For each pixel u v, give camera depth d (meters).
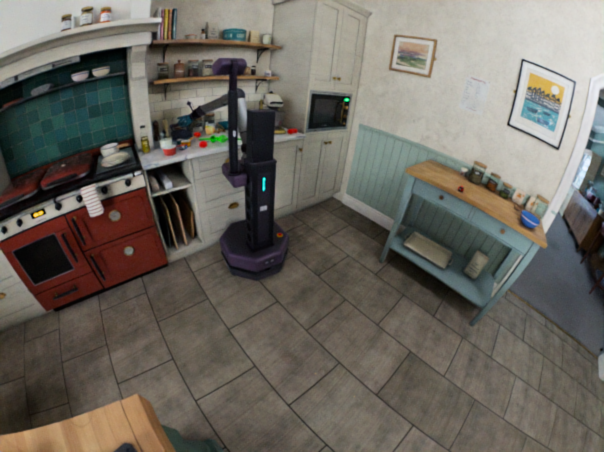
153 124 1.535
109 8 0.632
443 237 1.966
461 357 1.194
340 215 2.609
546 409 0.635
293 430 0.870
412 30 1.481
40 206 0.760
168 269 1.699
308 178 2.338
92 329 1.108
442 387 1.033
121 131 1.438
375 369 1.181
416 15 1.381
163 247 1.667
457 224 1.820
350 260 2.001
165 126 1.613
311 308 1.555
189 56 1.499
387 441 0.800
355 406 0.989
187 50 1.459
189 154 1.368
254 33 1.621
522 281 1.796
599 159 2.331
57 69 0.842
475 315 1.490
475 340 1.294
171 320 1.331
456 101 1.486
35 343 0.822
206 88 1.743
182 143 1.456
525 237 0.985
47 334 0.926
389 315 1.526
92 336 1.067
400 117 1.936
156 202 1.933
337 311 1.546
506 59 1.019
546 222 1.148
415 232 2.016
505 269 1.520
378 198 2.437
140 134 1.343
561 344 1.045
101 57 1.041
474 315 1.491
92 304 1.265
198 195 1.593
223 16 1.461
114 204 1.144
